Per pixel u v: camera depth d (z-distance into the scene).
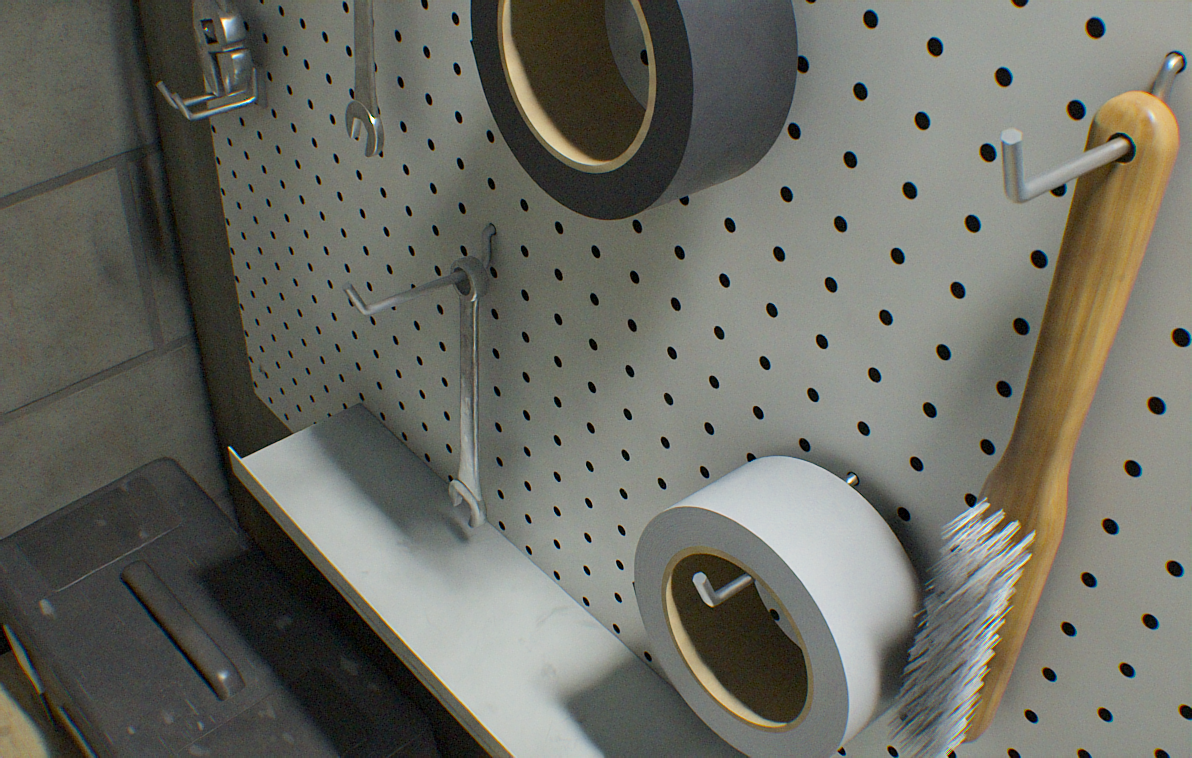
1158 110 0.305
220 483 1.251
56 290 1.017
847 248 0.435
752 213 0.466
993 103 0.363
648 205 0.412
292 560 1.190
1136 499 0.378
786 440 0.503
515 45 0.445
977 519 0.400
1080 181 0.326
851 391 0.462
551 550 0.700
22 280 0.990
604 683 0.656
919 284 0.415
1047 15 0.337
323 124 0.714
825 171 0.429
